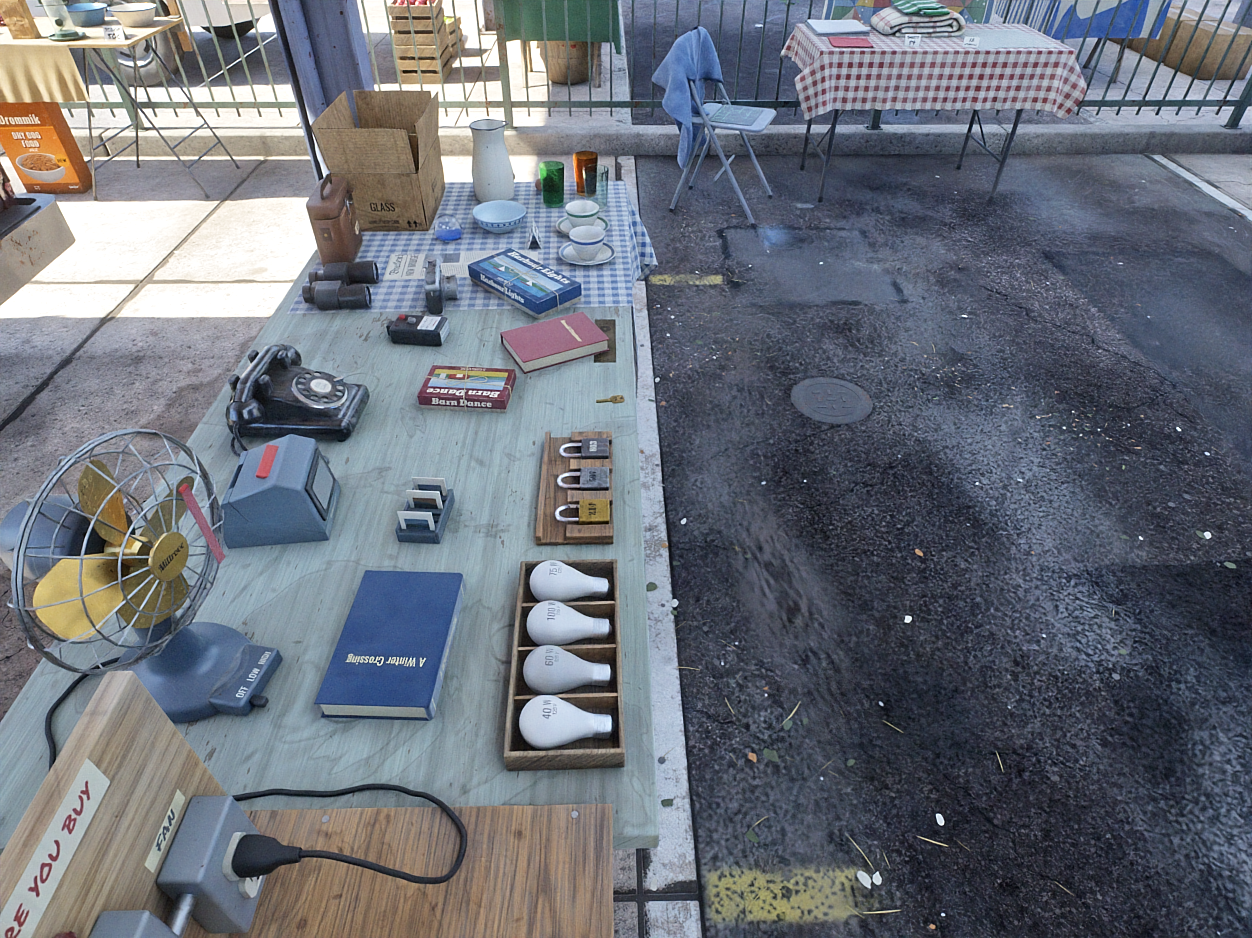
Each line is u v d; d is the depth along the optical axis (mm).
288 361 1291
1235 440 2517
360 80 2741
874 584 2039
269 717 891
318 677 933
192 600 876
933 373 2813
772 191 4172
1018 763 1655
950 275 3416
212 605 1017
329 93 2828
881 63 3562
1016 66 3581
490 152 1990
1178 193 4172
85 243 3635
